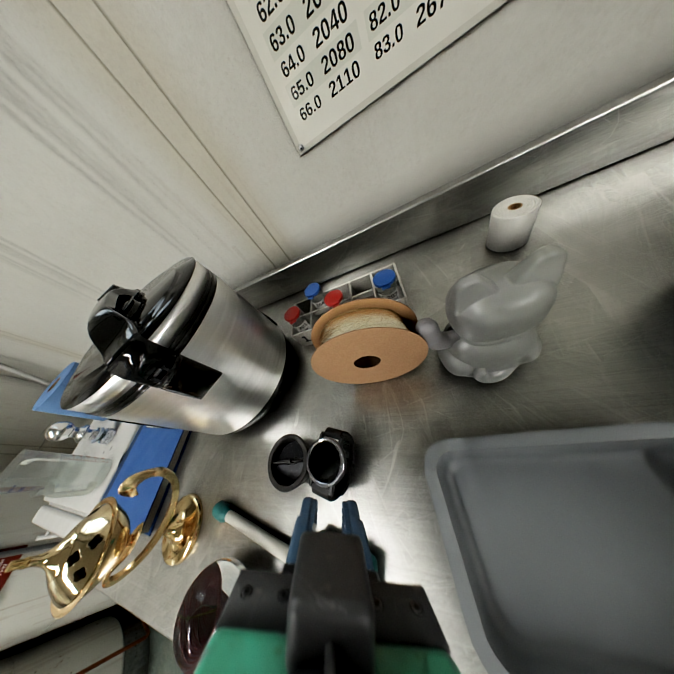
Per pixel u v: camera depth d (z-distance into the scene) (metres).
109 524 0.239
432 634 0.064
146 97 0.270
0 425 1.142
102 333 0.204
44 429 1.267
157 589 0.295
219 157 0.321
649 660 0.121
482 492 0.187
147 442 0.468
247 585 0.077
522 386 0.214
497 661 0.129
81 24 0.226
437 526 0.192
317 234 0.423
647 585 0.132
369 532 0.214
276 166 0.329
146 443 0.468
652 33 0.222
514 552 0.162
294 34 0.225
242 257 0.475
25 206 0.390
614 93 0.258
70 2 0.215
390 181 0.342
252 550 0.260
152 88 0.263
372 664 0.053
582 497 0.160
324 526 0.236
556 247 0.129
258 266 0.495
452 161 0.318
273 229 0.417
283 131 0.294
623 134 0.264
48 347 0.882
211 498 0.330
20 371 0.994
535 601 0.147
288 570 0.090
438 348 0.211
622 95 0.259
